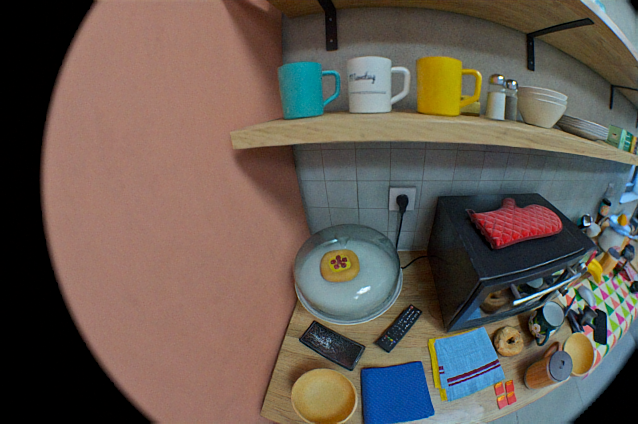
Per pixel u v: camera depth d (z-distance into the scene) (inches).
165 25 3.43
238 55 9.77
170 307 4.44
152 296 3.67
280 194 18.10
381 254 20.43
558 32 7.82
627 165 13.47
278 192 17.69
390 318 16.19
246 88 11.56
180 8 3.72
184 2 3.73
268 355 11.07
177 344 3.76
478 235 13.68
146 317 2.85
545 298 11.17
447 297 14.59
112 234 2.49
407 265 22.85
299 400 6.77
